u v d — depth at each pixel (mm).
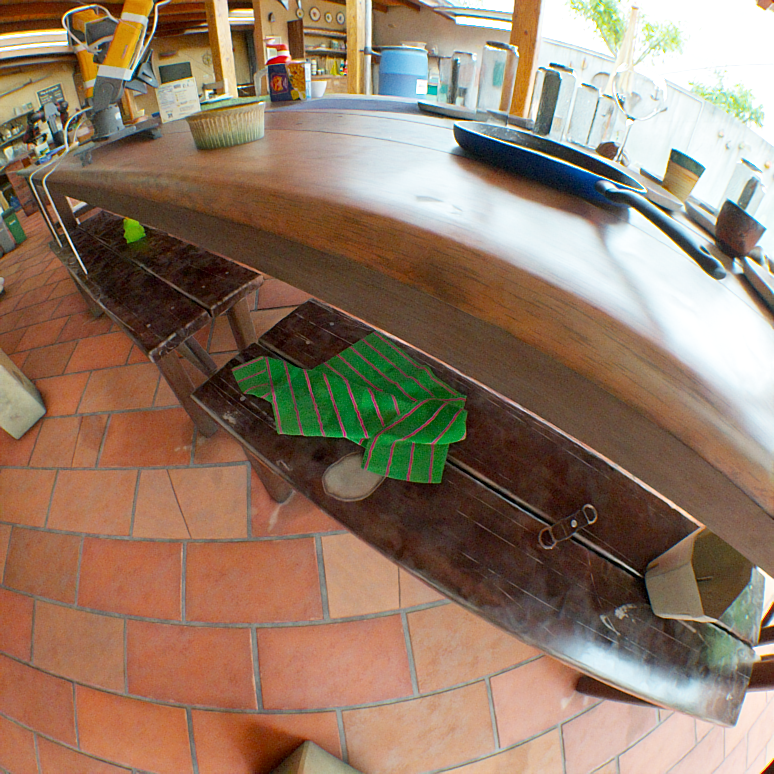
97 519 780
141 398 1060
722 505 125
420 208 165
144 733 415
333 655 589
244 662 573
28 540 705
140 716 445
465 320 223
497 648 562
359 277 265
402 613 649
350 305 297
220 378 528
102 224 1062
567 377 190
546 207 184
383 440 440
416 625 625
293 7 2695
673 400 95
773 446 59
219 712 485
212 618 638
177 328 612
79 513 785
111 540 745
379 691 527
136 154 376
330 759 397
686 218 272
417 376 509
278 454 442
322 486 412
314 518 808
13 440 935
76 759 306
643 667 197
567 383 192
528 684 484
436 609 645
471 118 503
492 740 405
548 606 289
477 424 461
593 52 2170
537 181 232
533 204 185
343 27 3450
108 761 334
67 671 480
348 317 613
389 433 438
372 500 398
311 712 499
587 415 193
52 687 435
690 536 239
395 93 2688
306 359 549
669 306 117
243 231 324
